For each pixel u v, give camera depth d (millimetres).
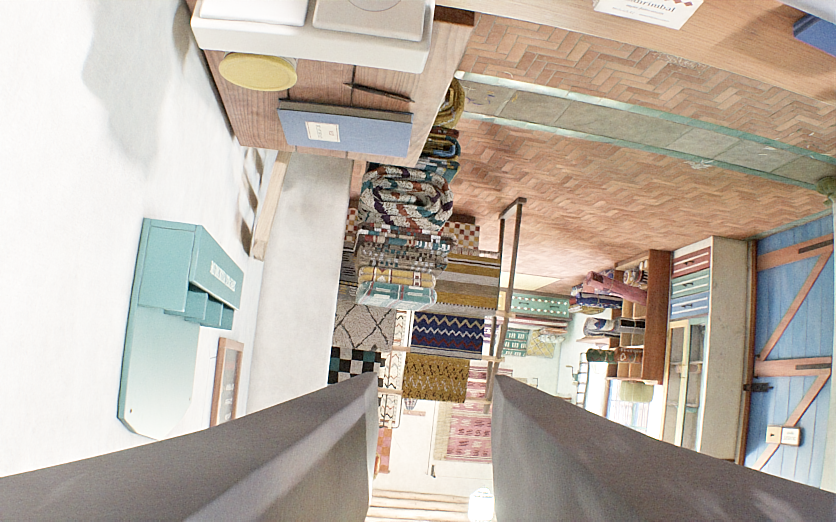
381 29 483
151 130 926
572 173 3871
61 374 679
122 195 841
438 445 8775
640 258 5715
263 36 492
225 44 508
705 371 4645
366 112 1293
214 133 1369
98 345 804
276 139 1528
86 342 757
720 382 4626
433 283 2627
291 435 60
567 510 55
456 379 4659
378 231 2582
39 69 534
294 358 2552
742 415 4561
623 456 53
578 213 4716
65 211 653
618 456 53
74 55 607
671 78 2499
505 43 2448
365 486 84
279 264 2605
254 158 1990
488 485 8755
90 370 778
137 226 928
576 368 8445
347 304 4512
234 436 58
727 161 3276
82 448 755
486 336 8943
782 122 2674
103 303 812
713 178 3575
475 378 8920
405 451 8712
